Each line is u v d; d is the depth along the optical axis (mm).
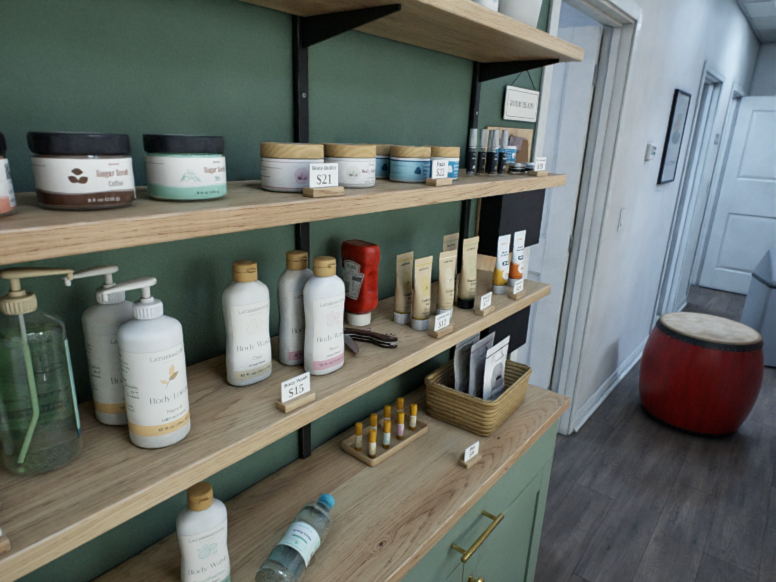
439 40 1030
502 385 1328
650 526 2184
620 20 2172
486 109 1427
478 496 1057
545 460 1448
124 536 838
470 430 1246
